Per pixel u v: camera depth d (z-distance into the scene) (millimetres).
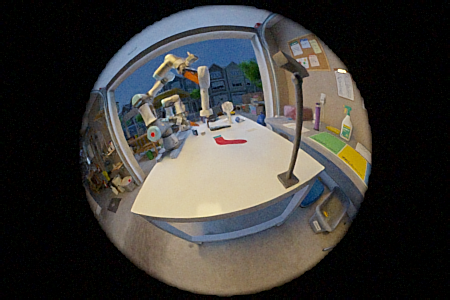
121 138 1070
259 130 676
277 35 485
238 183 303
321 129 516
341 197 314
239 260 395
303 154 343
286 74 940
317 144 376
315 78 513
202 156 500
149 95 401
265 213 768
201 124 1248
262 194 246
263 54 788
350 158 174
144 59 554
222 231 688
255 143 516
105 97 460
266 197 234
